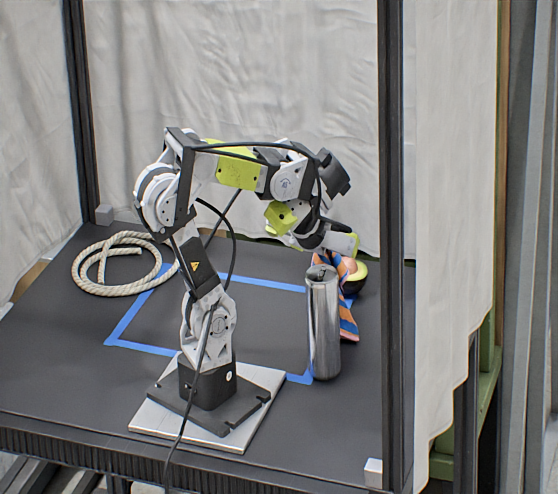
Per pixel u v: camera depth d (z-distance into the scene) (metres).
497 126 3.197
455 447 2.890
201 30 2.847
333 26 2.740
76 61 2.910
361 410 2.473
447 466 3.129
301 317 2.714
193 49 2.870
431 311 2.313
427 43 2.131
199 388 2.449
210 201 2.977
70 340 2.690
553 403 3.973
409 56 2.716
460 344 2.488
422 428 2.256
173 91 2.907
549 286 3.474
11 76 2.766
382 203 2.120
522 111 3.295
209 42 2.847
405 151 2.784
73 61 2.915
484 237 2.602
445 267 2.311
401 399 2.239
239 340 2.663
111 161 3.029
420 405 2.234
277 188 2.382
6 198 2.796
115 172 3.040
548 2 3.130
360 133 2.802
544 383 3.541
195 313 2.412
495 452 3.519
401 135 2.092
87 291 2.818
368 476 2.302
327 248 2.523
